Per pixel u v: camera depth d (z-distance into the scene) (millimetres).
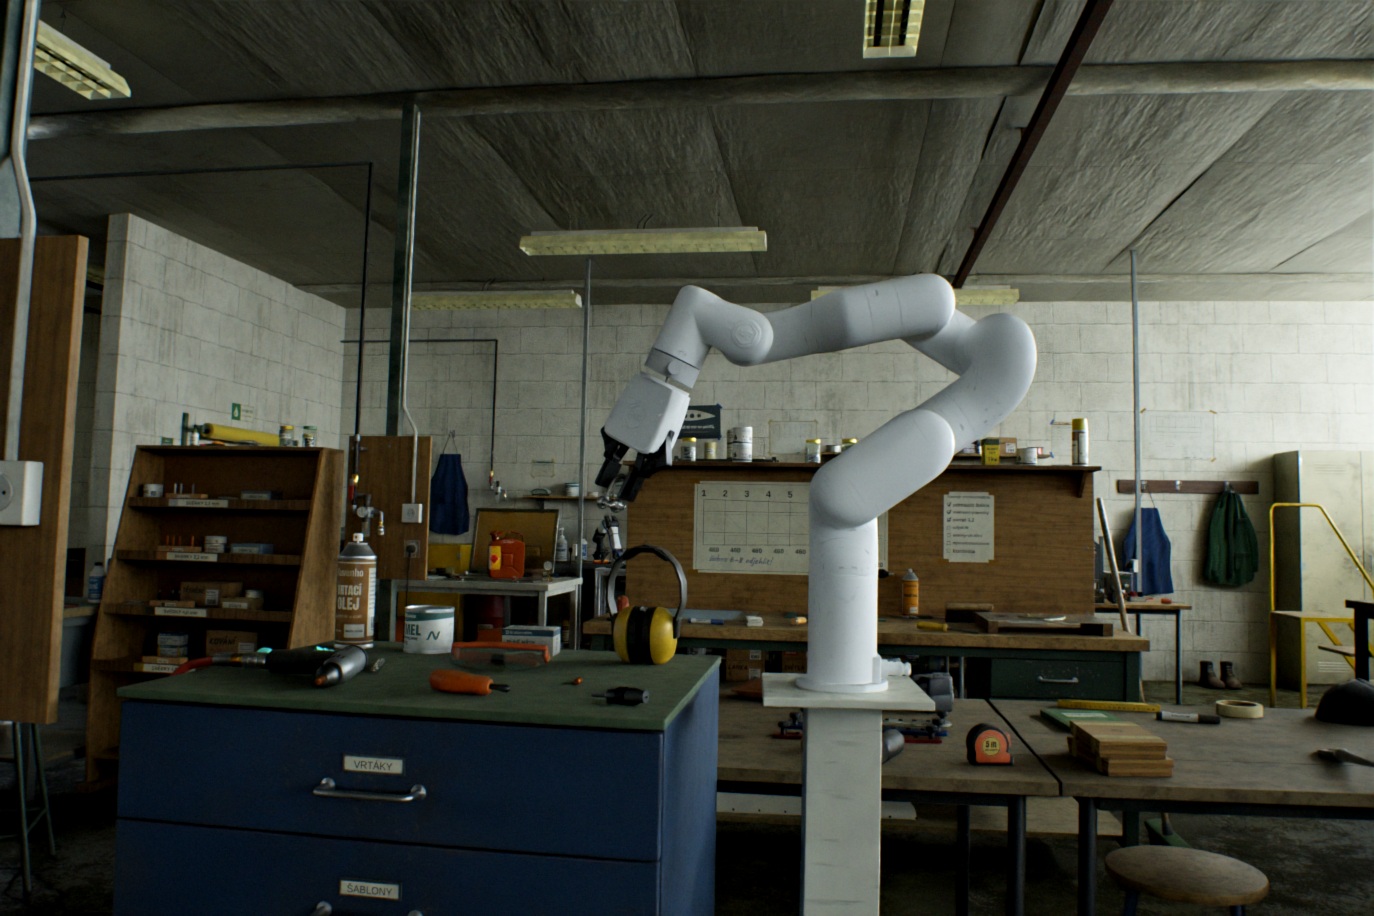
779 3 3739
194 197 6158
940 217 6339
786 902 3244
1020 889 1736
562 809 1188
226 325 7604
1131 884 2068
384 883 1210
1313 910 3184
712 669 1643
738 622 3825
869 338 1399
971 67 4242
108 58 4263
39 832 3695
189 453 4788
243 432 7541
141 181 5888
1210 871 2117
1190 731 2143
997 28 3897
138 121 4943
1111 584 6432
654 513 4453
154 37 4068
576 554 7358
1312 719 2291
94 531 6345
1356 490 7693
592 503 9015
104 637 4394
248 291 7890
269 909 1230
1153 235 6567
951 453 1300
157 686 1301
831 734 1330
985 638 3492
